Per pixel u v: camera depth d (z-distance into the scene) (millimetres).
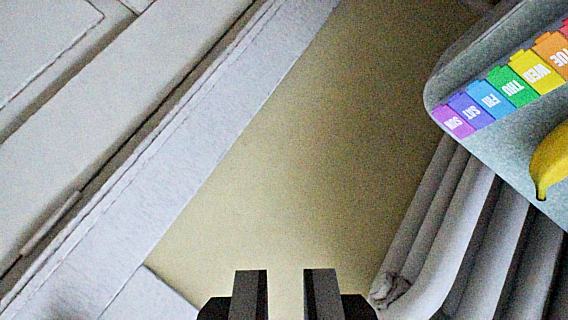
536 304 592
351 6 935
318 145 800
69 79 718
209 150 710
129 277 615
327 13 881
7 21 711
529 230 718
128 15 787
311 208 754
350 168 805
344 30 908
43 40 719
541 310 597
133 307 605
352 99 857
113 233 626
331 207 767
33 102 689
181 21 801
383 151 840
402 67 923
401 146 856
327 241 744
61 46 725
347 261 743
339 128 826
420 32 972
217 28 820
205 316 93
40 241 610
